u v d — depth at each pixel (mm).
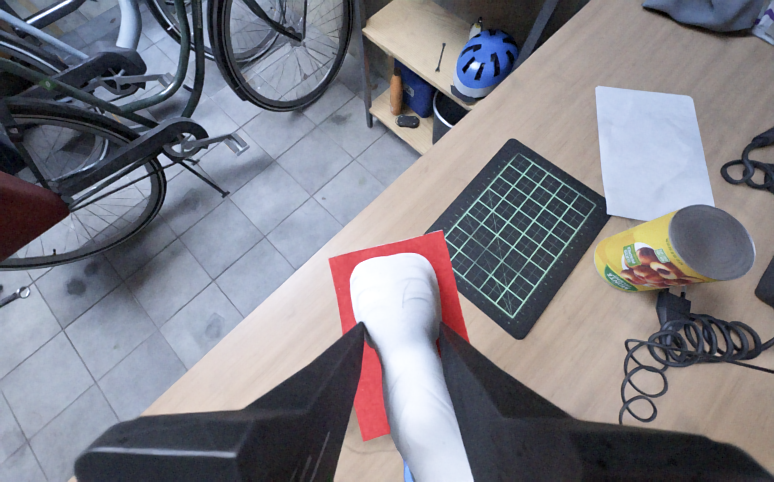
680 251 257
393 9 1007
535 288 346
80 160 1454
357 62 1617
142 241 1314
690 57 455
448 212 378
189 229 1327
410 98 1278
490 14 908
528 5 814
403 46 953
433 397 97
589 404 311
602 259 343
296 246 1292
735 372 317
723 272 251
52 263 1106
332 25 1559
